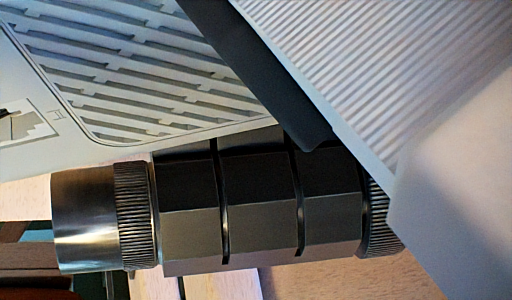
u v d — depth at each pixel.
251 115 0.152
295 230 0.194
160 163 0.195
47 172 0.162
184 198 0.191
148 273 0.440
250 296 0.301
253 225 0.193
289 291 0.317
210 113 0.149
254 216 0.192
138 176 0.196
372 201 0.192
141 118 0.149
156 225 0.193
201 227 0.192
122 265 0.198
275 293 0.317
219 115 0.150
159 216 0.190
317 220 0.194
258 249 0.195
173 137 0.155
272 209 0.192
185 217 0.191
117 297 0.692
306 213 0.193
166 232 0.191
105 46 0.129
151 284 0.437
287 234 0.194
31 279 1.222
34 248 1.230
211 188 0.193
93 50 0.128
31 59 0.128
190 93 0.142
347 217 0.195
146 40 0.129
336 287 0.315
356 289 0.313
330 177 0.194
